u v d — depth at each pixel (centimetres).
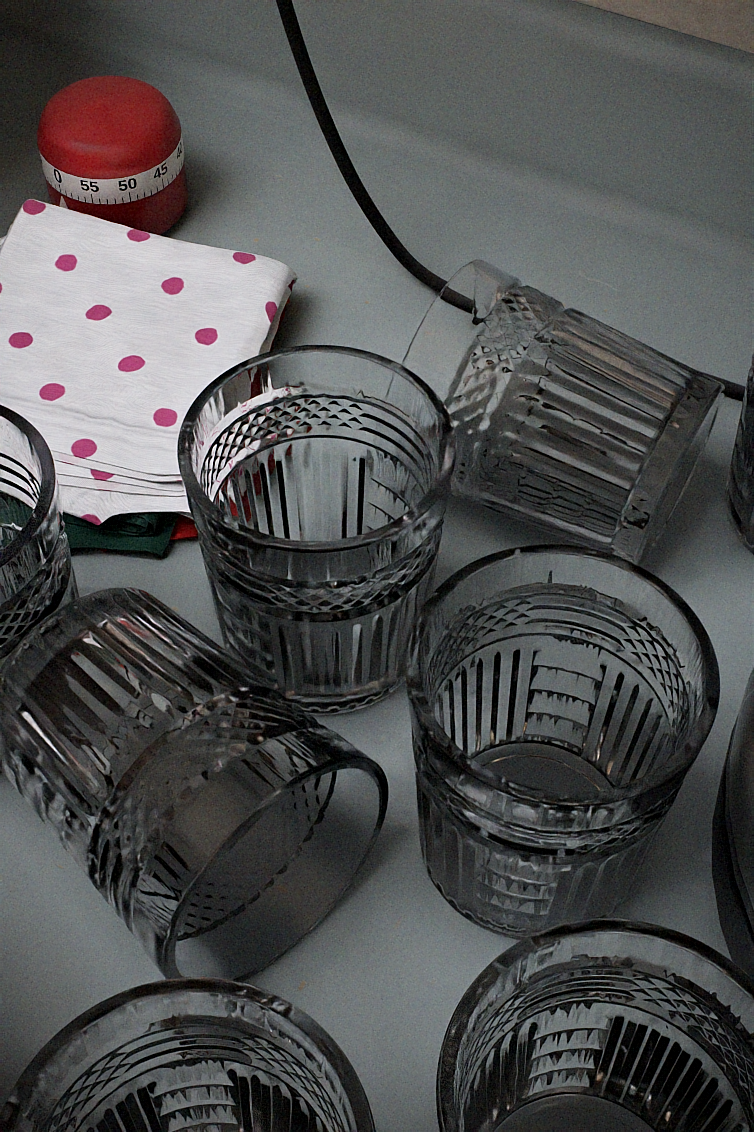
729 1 60.1
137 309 60.2
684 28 61.9
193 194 68.6
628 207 67.3
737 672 52.6
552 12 62.9
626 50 62.0
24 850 48.2
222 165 70.0
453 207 68.2
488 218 67.8
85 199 63.9
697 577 55.2
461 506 57.2
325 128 60.9
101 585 54.8
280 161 70.2
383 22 66.8
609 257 66.2
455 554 55.8
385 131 70.9
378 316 63.7
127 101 63.8
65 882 47.5
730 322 63.7
